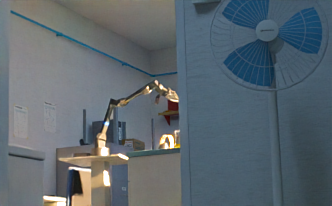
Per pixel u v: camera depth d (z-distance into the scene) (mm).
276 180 2555
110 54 8676
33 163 3962
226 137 2998
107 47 8628
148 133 9351
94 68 8296
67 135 7630
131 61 9149
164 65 9537
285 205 2850
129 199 4770
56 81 7557
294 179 2853
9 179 3756
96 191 5145
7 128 3592
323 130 2840
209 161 3010
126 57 9039
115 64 8760
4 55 3637
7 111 3608
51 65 7507
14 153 3823
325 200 2790
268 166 2905
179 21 3172
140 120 9189
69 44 7869
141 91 5178
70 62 7846
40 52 7352
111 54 8698
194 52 3123
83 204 5516
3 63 3623
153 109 9492
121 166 7290
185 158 3050
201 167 3020
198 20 3142
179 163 4666
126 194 7233
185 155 3052
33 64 7218
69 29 7904
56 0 7685
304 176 2839
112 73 8667
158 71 9558
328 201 2785
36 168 3982
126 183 7343
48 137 7310
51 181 7268
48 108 7364
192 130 3065
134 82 9158
